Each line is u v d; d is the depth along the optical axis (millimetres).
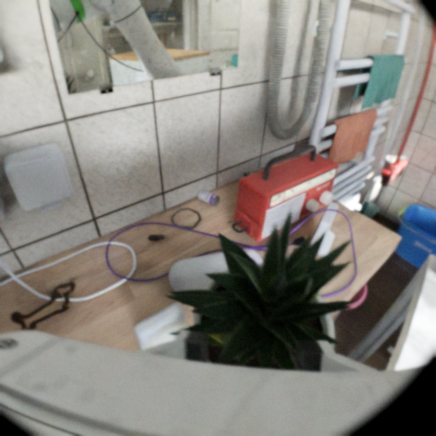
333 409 55
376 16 739
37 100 358
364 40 759
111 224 540
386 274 1349
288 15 470
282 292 128
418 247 1326
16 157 356
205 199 605
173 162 556
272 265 134
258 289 127
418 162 1453
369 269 439
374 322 1124
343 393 62
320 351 105
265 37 536
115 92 418
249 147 676
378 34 793
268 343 142
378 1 710
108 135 446
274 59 520
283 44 498
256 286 126
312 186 505
